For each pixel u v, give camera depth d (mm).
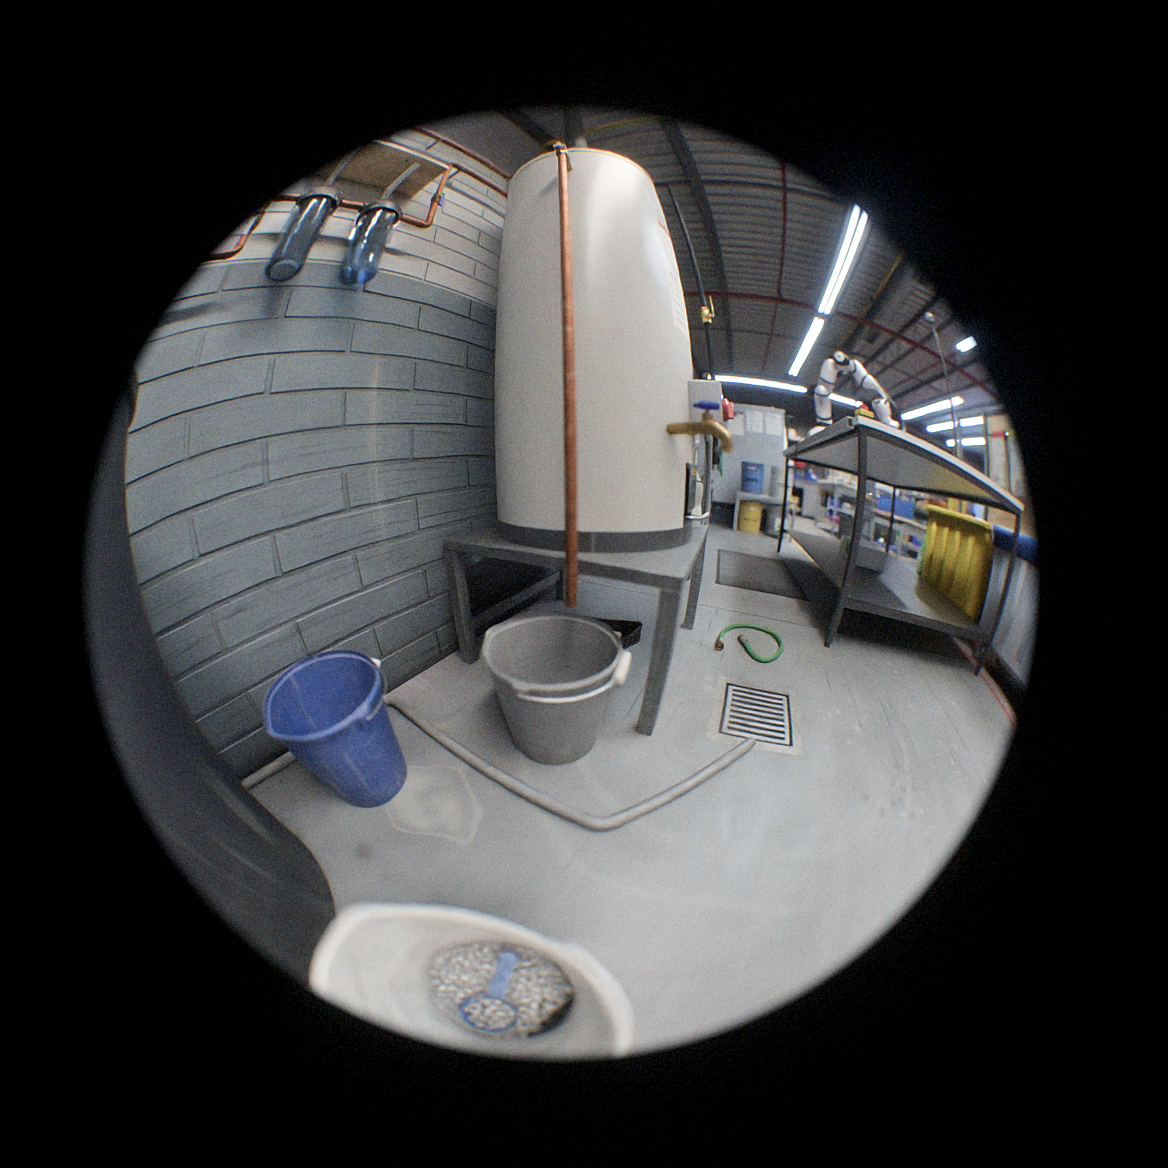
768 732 570
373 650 698
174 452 143
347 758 342
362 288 357
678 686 793
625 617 1208
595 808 460
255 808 168
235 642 349
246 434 297
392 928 108
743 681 774
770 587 1453
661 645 548
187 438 164
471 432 855
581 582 1583
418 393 653
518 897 279
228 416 240
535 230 354
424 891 259
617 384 498
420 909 124
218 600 309
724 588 1471
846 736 459
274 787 338
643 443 548
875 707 498
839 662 754
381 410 576
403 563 752
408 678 816
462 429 821
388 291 421
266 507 390
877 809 219
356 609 641
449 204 332
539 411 553
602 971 79
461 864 329
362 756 368
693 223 1066
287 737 269
